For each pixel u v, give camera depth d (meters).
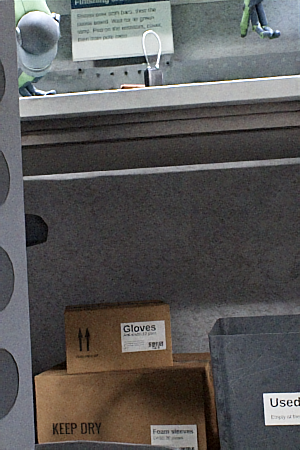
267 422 1.092
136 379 1.491
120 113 1.107
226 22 1.884
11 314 0.652
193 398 1.469
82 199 1.896
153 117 1.103
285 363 1.088
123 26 1.852
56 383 1.523
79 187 1.898
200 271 1.856
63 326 1.883
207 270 1.855
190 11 1.894
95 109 1.082
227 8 1.885
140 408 1.487
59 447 1.079
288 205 1.843
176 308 1.857
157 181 1.879
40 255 1.899
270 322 1.383
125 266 1.876
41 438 1.525
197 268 1.857
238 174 1.860
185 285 1.858
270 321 1.383
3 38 0.673
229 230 1.855
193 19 1.893
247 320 1.390
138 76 1.851
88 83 1.863
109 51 1.852
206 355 1.691
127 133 1.106
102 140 1.117
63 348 1.880
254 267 1.844
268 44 1.870
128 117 1.107
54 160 1.587
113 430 1.495
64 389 1.520
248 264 1.845
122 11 1.855
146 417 1.484
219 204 1.861
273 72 1.818
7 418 0.632
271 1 1.875
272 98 1.061
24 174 1.811
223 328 1.386
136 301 1.732
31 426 0.667
